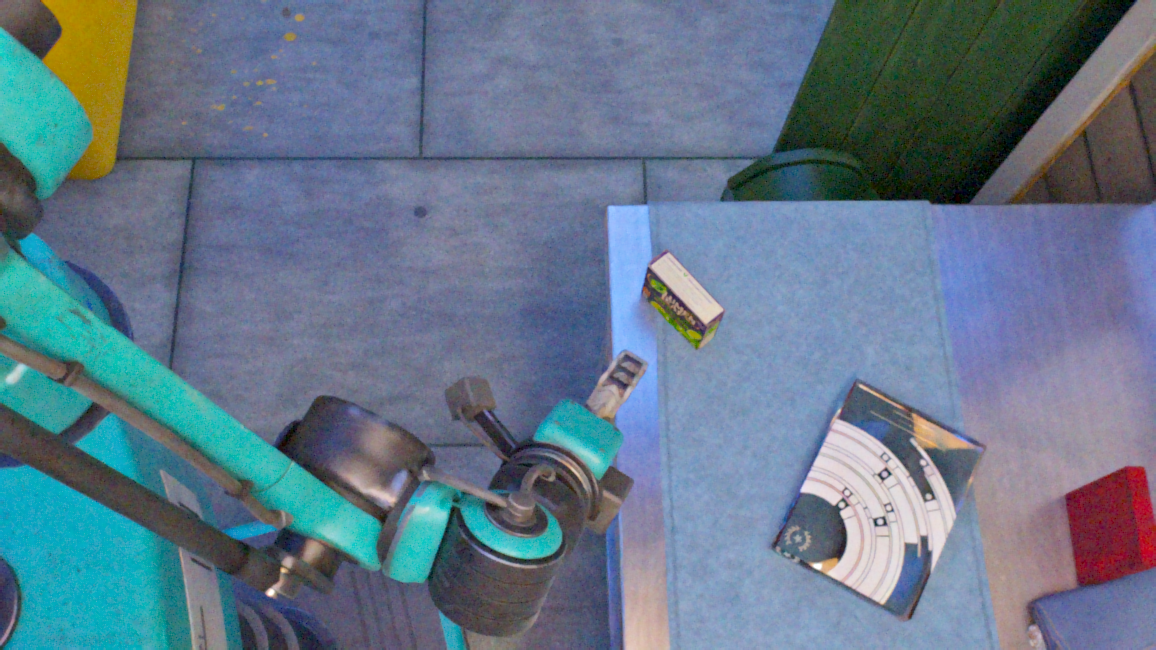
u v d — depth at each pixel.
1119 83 1.374
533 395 2.038
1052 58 1.652
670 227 1.168
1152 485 1.090
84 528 0.785
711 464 1.077
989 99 1.765
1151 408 1.119
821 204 1.184
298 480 0.563
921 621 1.032
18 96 0.355
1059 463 1.094
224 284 2.092
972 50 1.650
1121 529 0.976
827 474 1.045
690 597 1.030
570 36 2.324
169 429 0.499
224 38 2.287
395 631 1.643
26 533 0.782
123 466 0.803
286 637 1.398
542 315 2.096
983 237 1.181
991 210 1.193
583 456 0.699
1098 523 1.016
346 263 2.117
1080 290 1.163
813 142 1.929
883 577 1.012
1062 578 1.054
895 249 1.169
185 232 2.127
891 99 1.787
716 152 2.238
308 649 1.473
